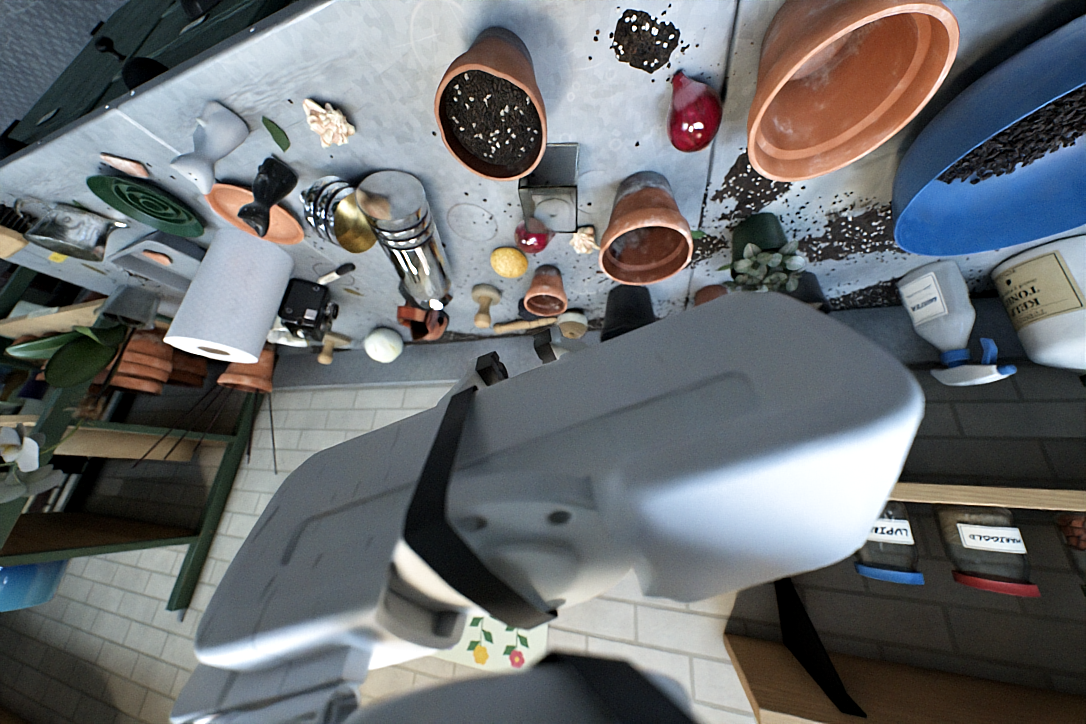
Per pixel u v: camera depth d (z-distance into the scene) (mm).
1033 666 515
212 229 611
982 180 398
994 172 390
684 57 327
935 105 355
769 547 69
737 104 364
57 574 879
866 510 64
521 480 67
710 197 482
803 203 483
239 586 90
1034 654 519
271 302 637
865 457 53
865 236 533
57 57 1112
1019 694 483
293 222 561
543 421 96
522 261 617
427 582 81
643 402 88
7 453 675
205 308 555
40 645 1195
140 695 994
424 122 402
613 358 106
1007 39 301
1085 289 487
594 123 392
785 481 55
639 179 440
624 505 59
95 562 1255
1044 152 366
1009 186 398
